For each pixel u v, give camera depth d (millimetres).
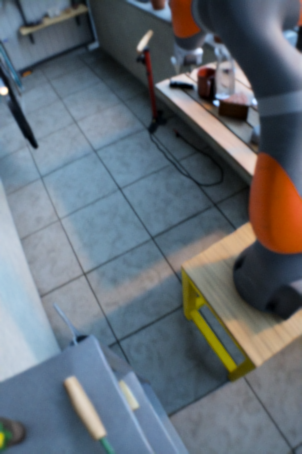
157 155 2019
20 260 1574
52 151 2176
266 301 830
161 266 1597
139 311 1483
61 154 2144
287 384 1210
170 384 1284
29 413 482
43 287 1610
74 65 2845
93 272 1626
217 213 1727
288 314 812
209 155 1953
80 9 2485
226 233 1652
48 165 2102
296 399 1169
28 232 1815
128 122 2238
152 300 1505
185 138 2077
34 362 1018
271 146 545
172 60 1014
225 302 896
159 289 1532
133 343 1403
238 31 464
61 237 1766
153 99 2025
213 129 1025
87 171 2020
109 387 496
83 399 462
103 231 1754
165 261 1610
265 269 756
